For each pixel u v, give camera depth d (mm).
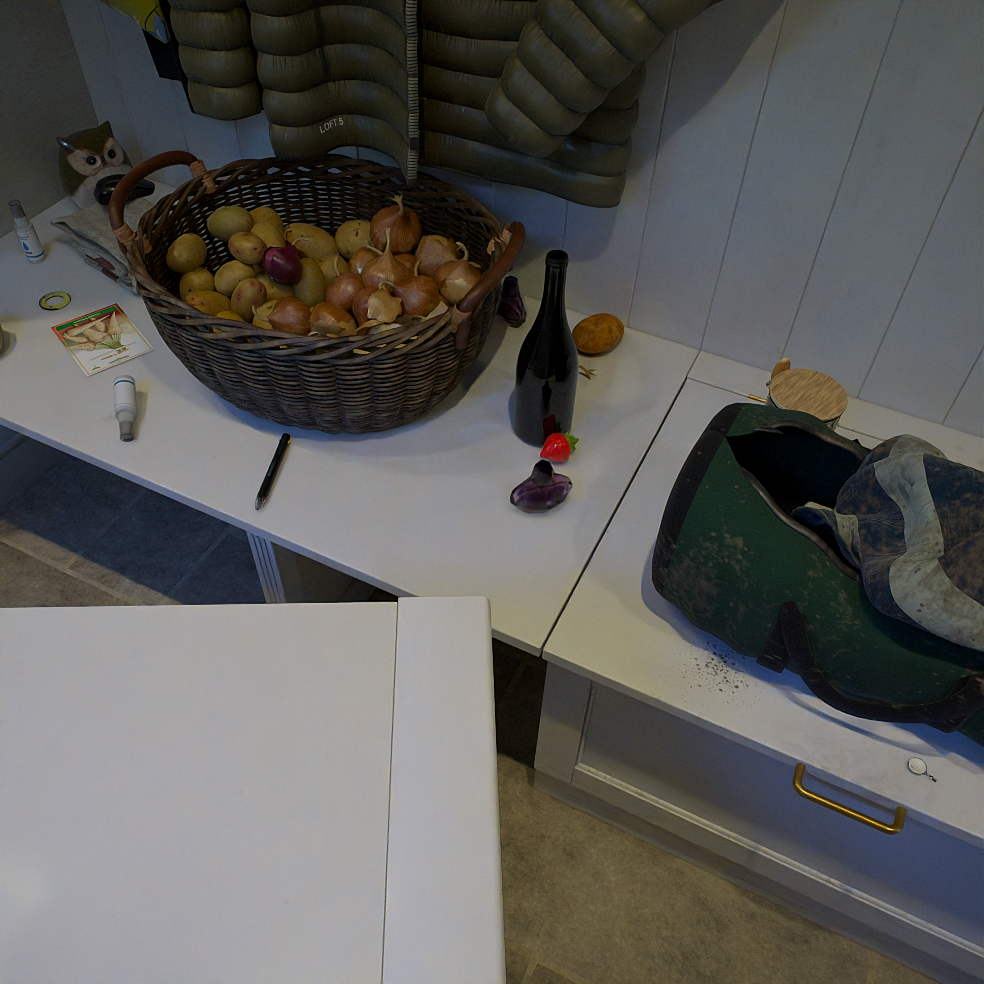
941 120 1088
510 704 1572
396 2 1141
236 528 1823
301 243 1438
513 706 1570
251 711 592
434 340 1158
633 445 1321
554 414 1260
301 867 526
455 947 500
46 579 1727
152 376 1397
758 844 1249
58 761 565
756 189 1250
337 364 1145
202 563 1761
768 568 934
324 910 510
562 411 1262
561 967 1293
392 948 498
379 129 1333
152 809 546
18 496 1866
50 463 1922
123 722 584
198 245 1340
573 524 1216
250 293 1302
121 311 1502
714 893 1367
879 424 1364
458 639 634
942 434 1353
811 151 1182
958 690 912
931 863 1088
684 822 1286
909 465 954
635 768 1261
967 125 1079
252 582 1734
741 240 1311
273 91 1273
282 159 1411
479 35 1176
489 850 536
